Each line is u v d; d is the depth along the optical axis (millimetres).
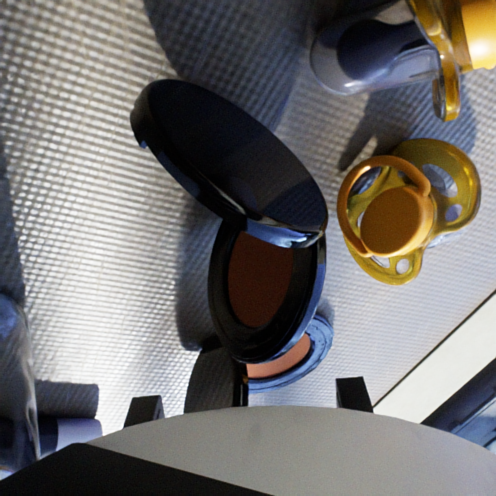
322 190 234
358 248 227
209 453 57
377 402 368
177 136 151
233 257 220
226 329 213
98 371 273
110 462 55
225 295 219
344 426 62
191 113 166
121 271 234
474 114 228
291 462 55
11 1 157
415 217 210
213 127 169
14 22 161
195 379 275
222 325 215
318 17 184
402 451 59
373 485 53
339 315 294
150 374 285
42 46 167
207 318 268
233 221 148
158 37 174
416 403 381
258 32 182
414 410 387
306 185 181
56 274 226
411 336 326
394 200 214
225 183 149
